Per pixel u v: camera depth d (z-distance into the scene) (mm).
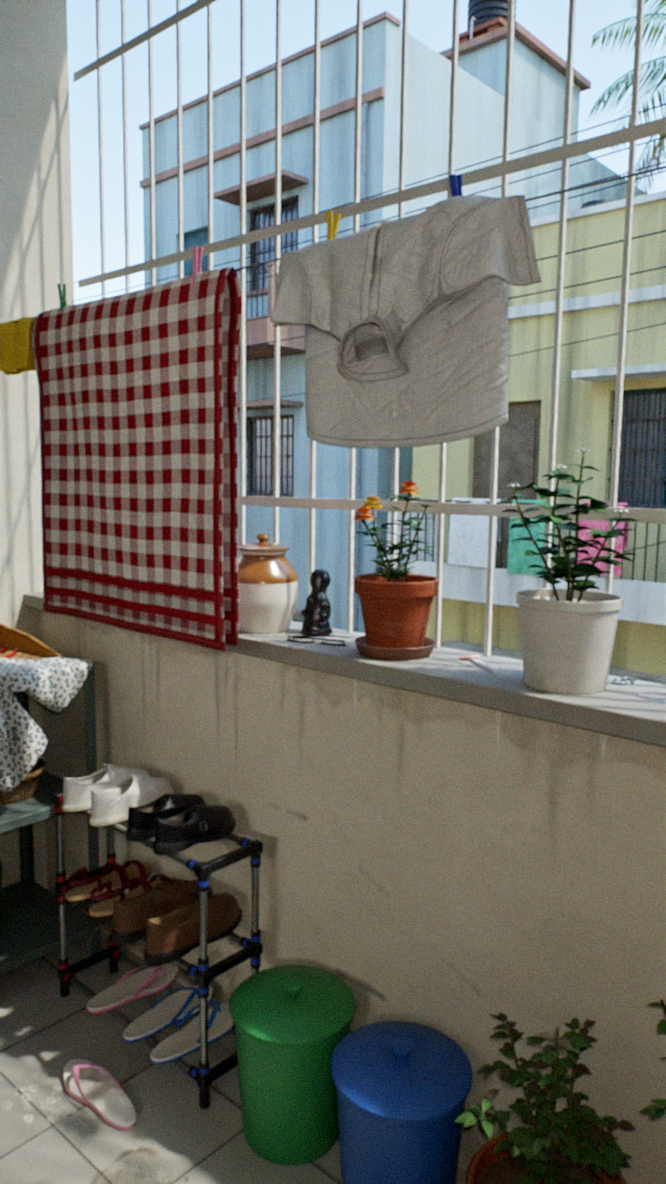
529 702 1412
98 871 2231
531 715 1411
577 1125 1318
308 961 1907
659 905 1341
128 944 2414
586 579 1435
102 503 1927
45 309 2521
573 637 1392
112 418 1868
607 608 1386
